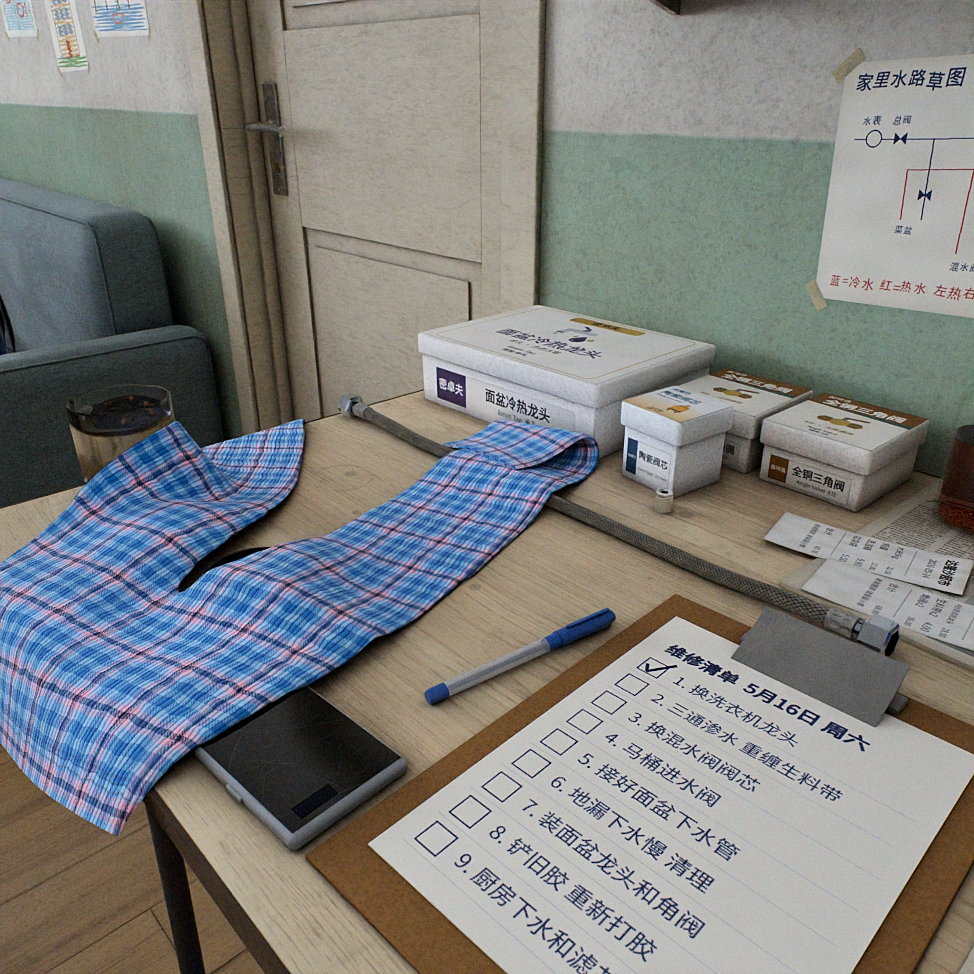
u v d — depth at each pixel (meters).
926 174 0.743
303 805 0.412
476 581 0.617
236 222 1.713
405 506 0.722
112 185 2.124
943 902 0.372
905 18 0.722
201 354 1.895
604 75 0.958
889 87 0.745
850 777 0.437
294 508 0.726
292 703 0.480
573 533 0.684
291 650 0.520
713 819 0.411
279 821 0.404
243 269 1.754
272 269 1.786
